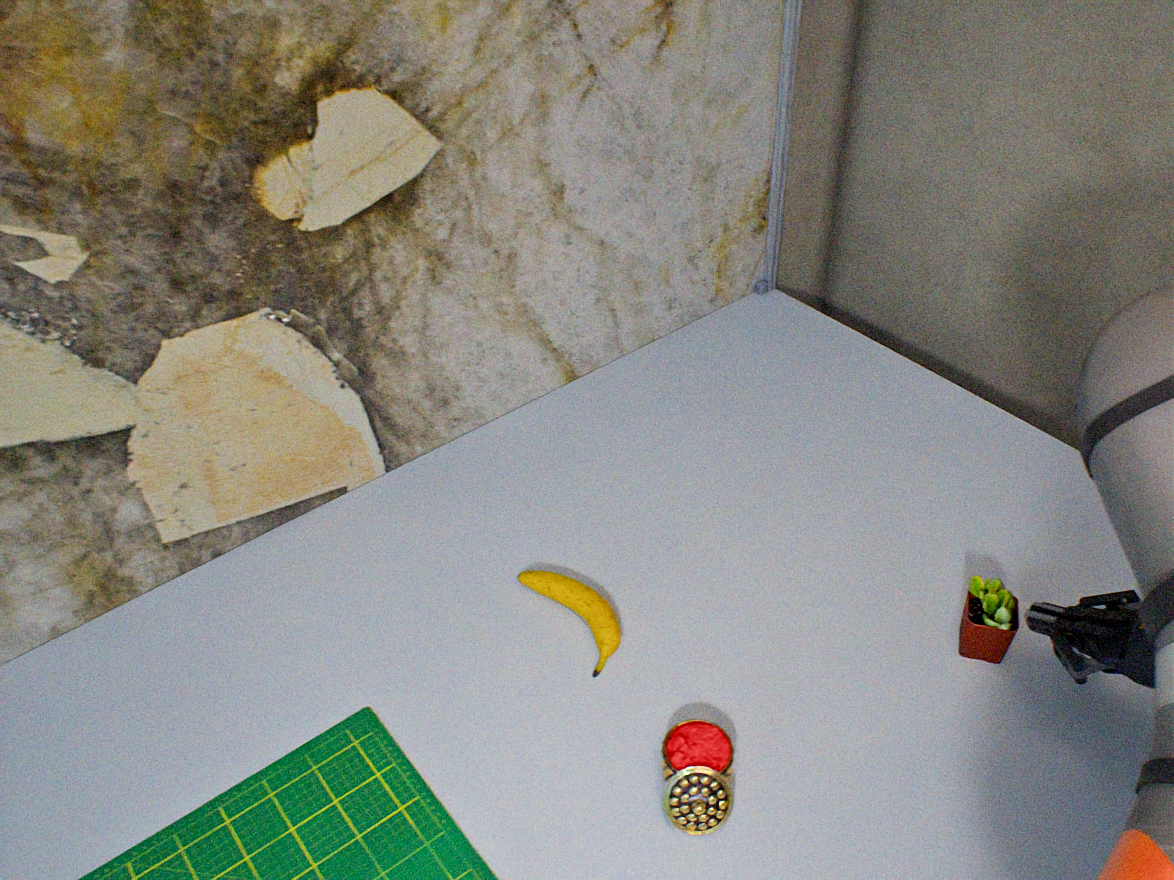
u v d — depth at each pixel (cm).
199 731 105.0
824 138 173.7
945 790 96.6
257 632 115.8
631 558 123.3
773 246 166.6
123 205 96.3
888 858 91.3
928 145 163.1
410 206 118.4
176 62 92.8
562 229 136.3
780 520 127.7
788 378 152.1
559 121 126.5
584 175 133.9
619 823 95.3
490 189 124.9
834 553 122.7
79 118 89.6
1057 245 151.6
